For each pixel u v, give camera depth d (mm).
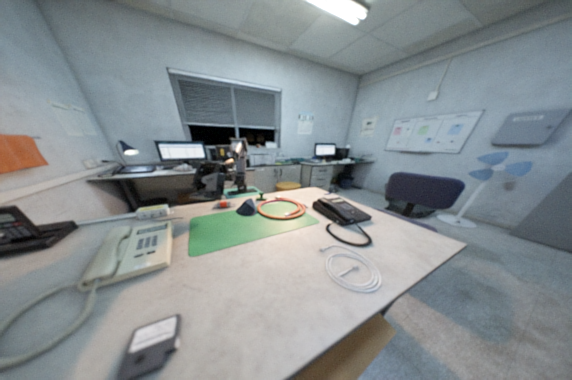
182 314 278
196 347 233
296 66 2178
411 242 490
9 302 294
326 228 551
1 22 889
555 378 604
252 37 1752
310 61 2229
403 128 2306
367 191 2961
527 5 1310
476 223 1798
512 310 852
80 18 1290
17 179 782
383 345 556
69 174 1096
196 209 710
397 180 1153
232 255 424
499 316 821
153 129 1809
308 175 2346
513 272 1108
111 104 1579
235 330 255
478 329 762
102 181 1329
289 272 371
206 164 569
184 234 517
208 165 570
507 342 713
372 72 2520
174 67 1658
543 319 810
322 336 248
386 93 2411
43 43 1148
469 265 1168
